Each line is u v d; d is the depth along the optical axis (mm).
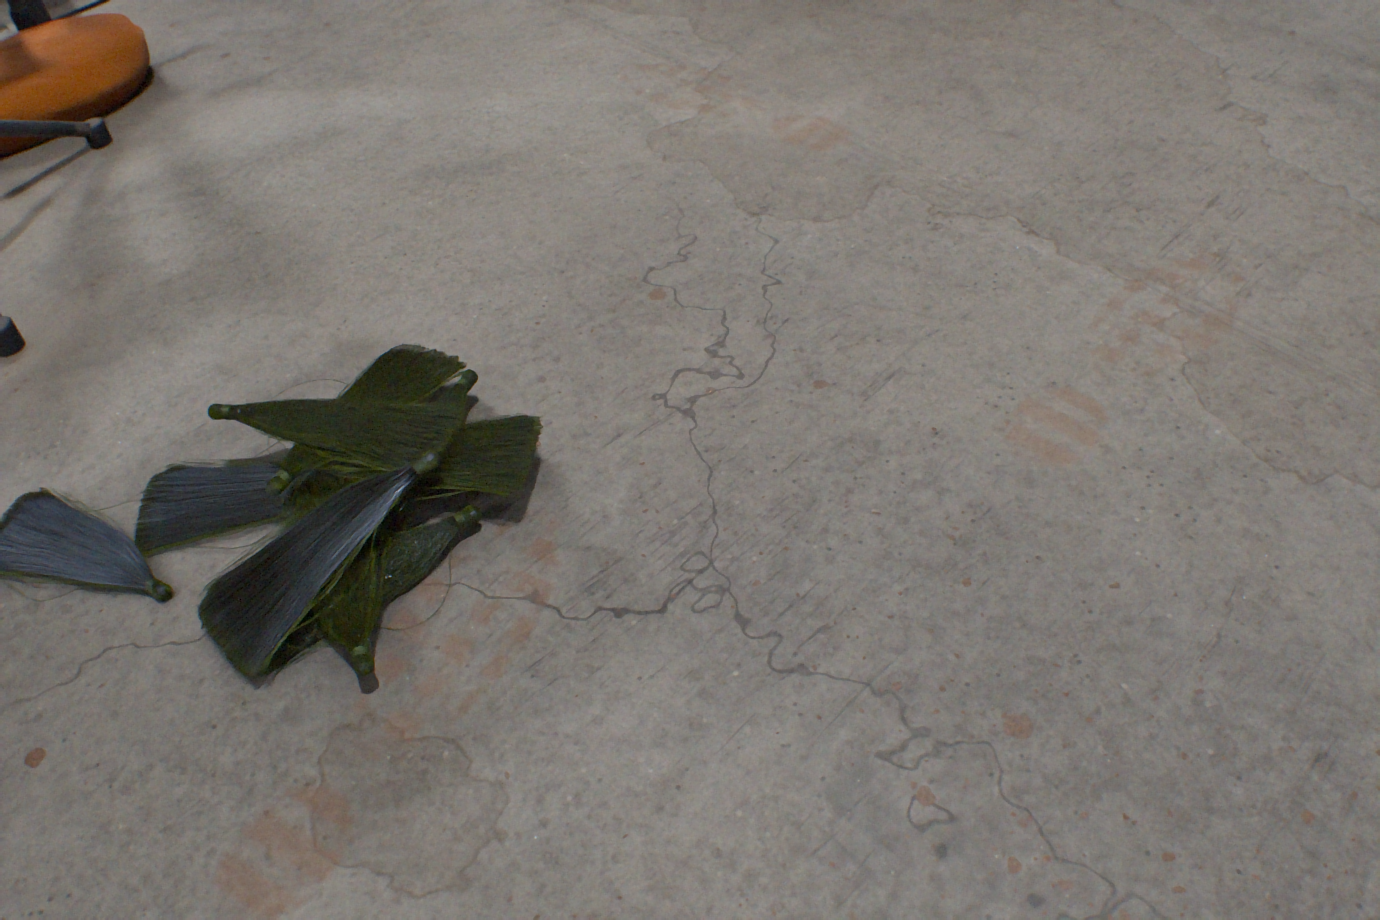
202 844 460
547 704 499
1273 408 594
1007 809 443
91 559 578
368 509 544
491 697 504
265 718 505
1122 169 778
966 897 419
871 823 444
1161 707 470
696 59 959
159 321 744
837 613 521
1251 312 654
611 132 876
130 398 685
